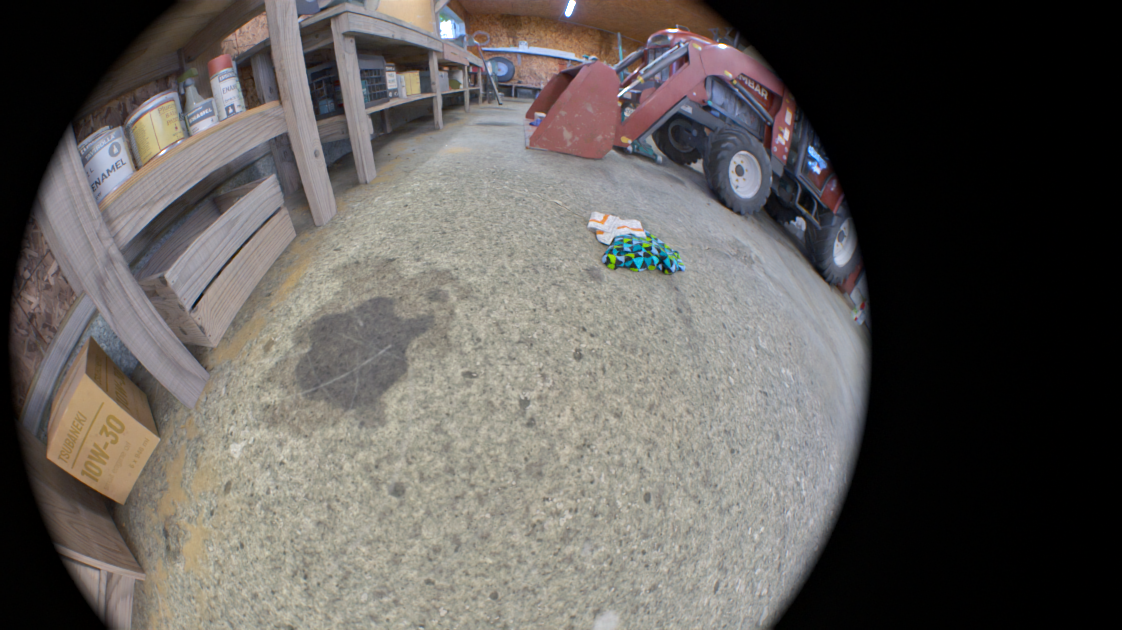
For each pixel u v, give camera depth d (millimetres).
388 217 787
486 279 580
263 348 514
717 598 145
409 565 283
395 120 1928
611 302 522
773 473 226
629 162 1283
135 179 216
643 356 437
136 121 164
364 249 687
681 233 723
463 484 346
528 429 385
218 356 513
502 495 332
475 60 2250
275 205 664
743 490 241
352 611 241
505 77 4644
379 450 382
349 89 689
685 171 1466
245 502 328
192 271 431
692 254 642
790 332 413
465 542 299
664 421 358
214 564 253
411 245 678
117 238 221
